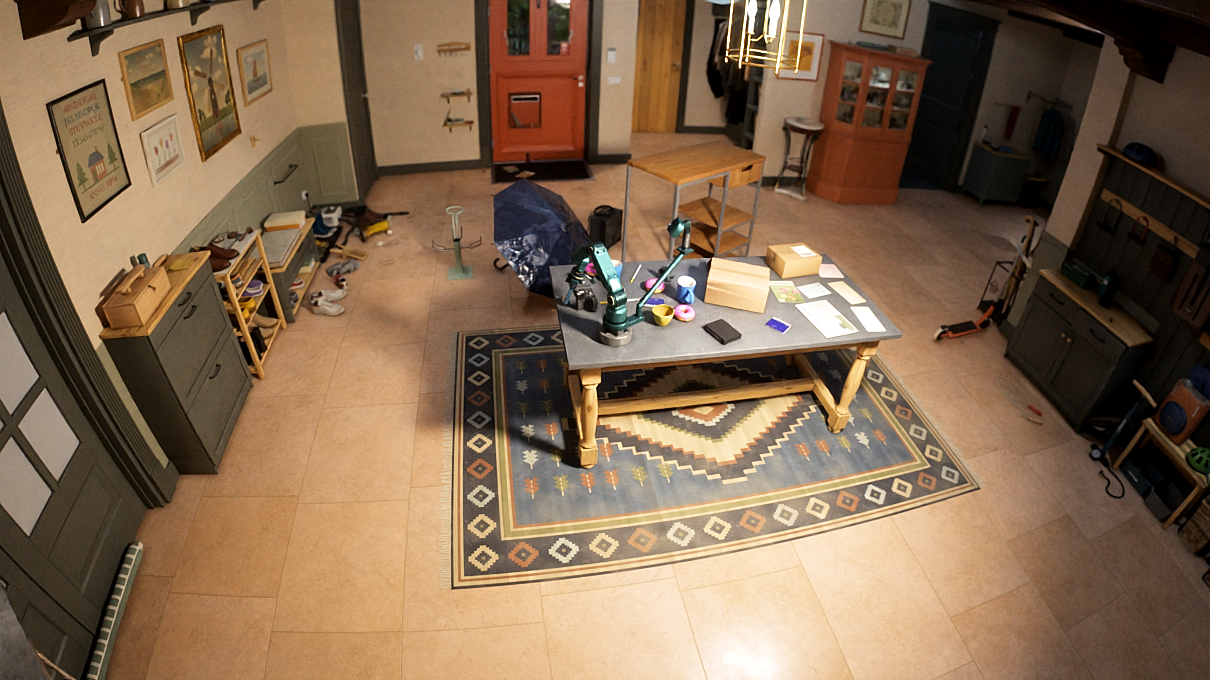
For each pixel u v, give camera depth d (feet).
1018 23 18.348
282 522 7.890
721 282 8.790
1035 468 9.282
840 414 9.897
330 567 7.357
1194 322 7.398
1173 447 7.669
